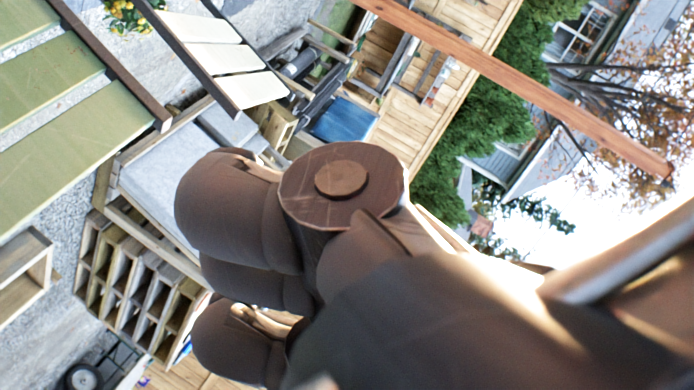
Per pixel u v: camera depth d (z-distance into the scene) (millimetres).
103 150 575
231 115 944
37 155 522
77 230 2647
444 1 6687
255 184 59
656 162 2344
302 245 54
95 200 2605
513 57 7460
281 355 75
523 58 7456
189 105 3253
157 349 2901
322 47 4447
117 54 2150
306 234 52
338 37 4787
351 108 4372
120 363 4457
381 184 54
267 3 3576
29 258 2014
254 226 57
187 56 963
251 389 5096
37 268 2211
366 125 4213
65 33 644
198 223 60
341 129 4005
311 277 57
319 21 5339
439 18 6803
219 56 1104
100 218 2665
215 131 3014
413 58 7106
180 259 2496
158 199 2408
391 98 7425
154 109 652
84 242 2755
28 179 500
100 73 645
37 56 597
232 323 80
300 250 55
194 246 63
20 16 616
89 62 639
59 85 592
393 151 7697
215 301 86
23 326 2564
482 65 2582
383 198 52
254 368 76
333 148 61
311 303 70
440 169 8663
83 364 3761
